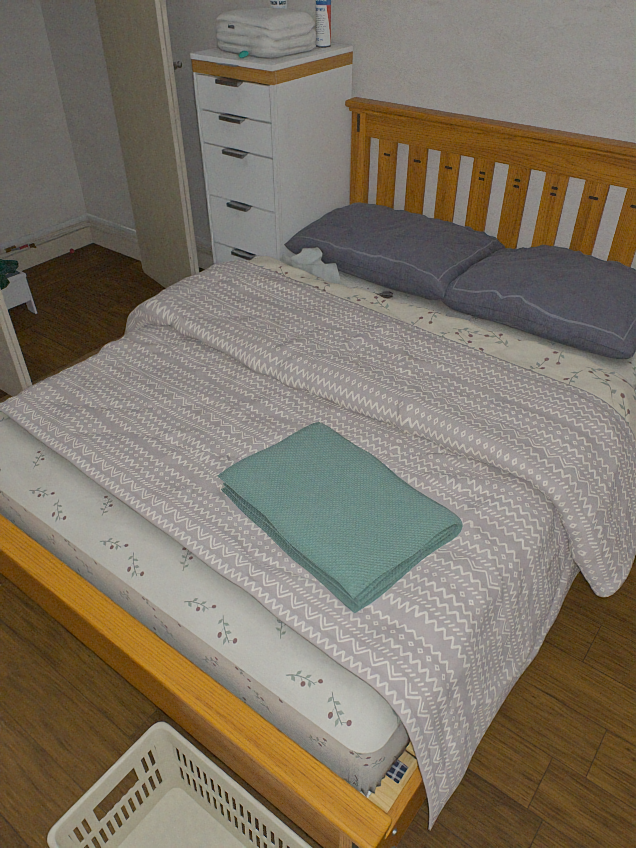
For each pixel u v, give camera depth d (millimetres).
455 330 2025
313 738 1223
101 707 1763
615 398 1773
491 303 2170
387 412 1686
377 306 2163
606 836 1513
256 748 1224
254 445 1662
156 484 1560
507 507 1486
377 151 2798
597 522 1509
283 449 1568
